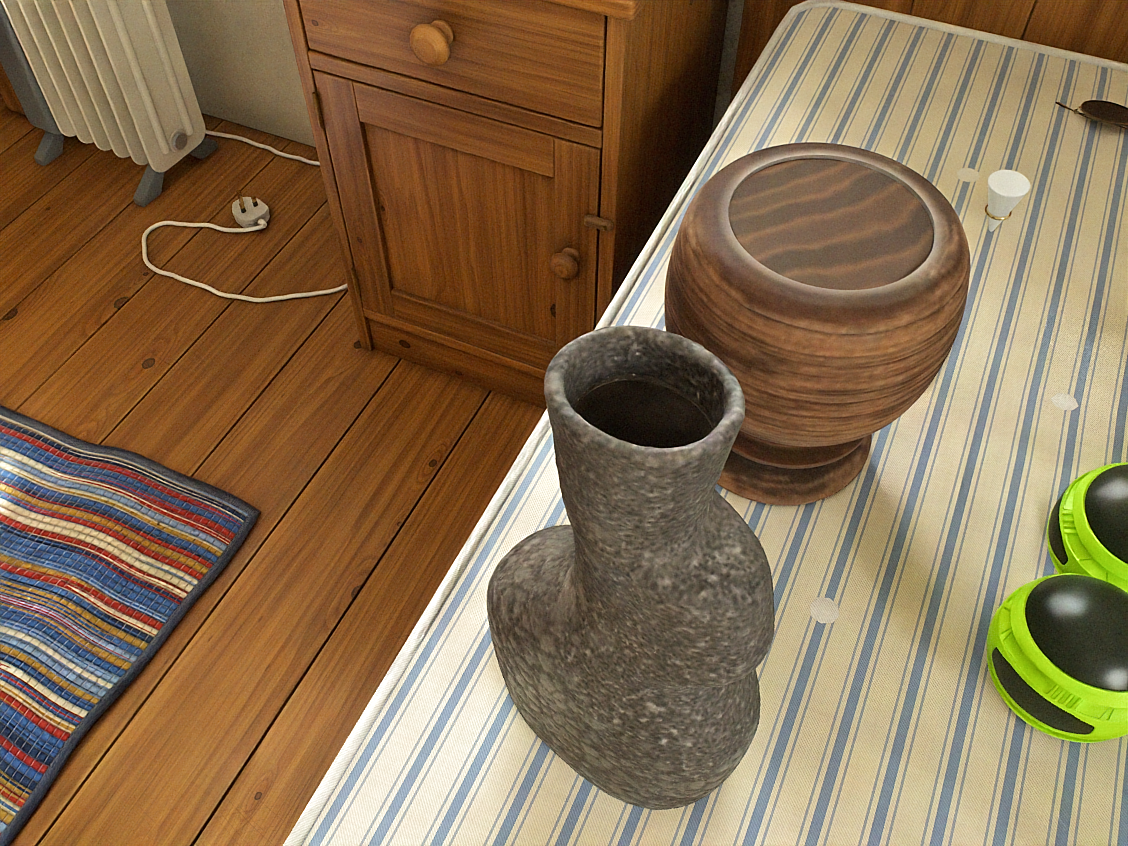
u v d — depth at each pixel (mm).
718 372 350
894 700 590
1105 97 966
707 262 546
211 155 1727
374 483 1304
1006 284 804
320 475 1312
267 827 1037
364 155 1158
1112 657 515
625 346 370
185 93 1601
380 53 1039
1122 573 570
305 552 1240
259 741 1094
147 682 1135
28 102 1652
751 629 388
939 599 631
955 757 569
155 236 1599
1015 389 741
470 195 1144
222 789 1061
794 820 547
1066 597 537
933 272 532
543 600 463
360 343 1444
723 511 397
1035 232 843
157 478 1298
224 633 1172
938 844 539
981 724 580
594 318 1196
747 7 1136
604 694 448
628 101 976
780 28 1041
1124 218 855
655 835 542
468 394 1397
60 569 1215
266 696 1125
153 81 1536
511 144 1053
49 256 1570
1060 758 568
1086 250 829
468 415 1374
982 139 928
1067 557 595
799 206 567
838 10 1071
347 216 1250
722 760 463
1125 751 572
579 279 1156
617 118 972
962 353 759
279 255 1572
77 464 1310
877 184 579
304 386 1406
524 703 521
